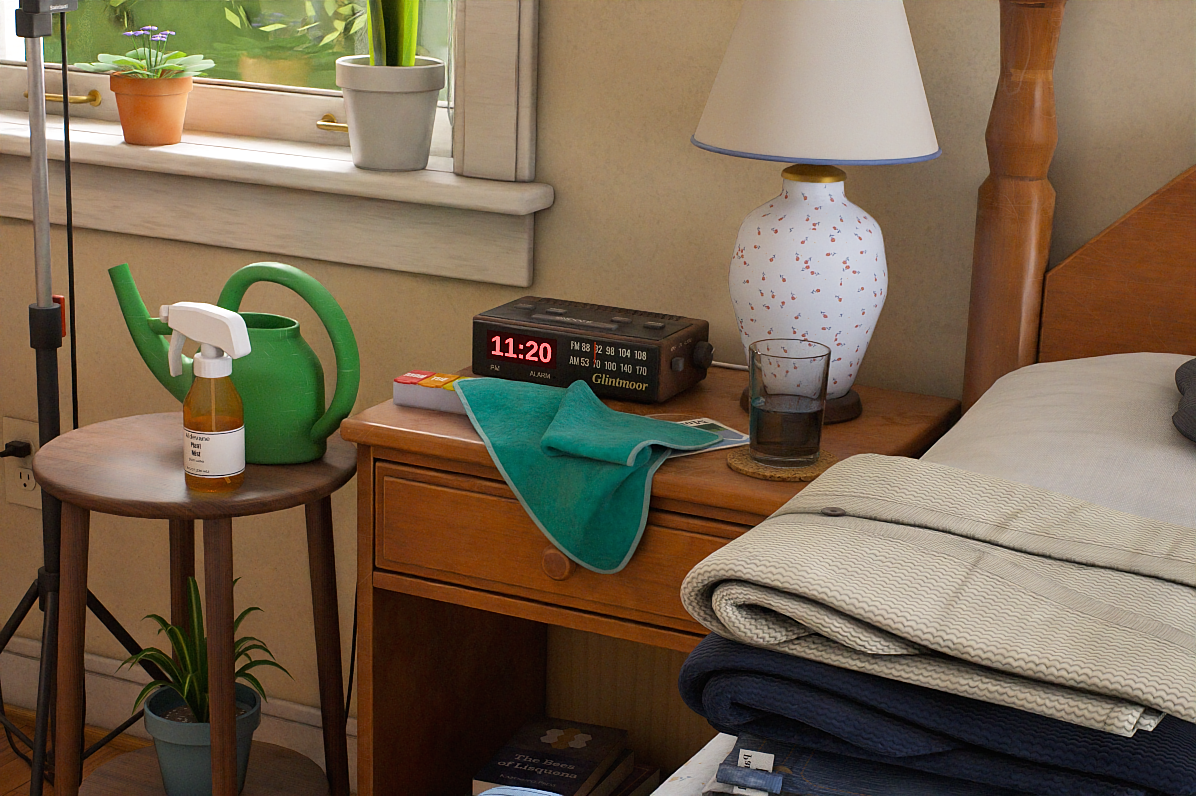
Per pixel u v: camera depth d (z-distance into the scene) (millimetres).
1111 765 1124
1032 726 1153
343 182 2316
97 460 2028
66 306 2627
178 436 2113
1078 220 2044
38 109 2213
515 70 2250
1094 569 1263
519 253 2304
